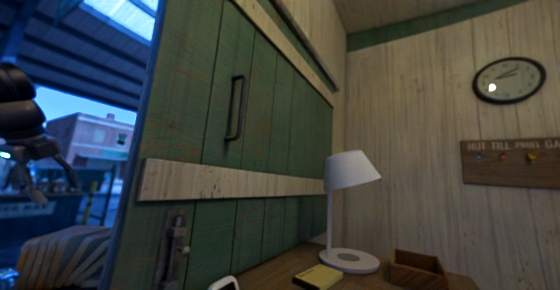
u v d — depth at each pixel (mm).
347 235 1379
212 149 463
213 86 471
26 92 329
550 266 950
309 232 889
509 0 1191
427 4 1311
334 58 1360
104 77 7543
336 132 1343
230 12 524
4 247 3194
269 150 655
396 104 1376
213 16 477
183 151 403
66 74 7003
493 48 1180
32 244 439
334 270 557
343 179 626
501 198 1053
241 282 489
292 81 800
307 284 473
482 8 1243
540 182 992
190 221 410
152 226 350
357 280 537
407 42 1413
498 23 1193
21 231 3214
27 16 4992
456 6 1306
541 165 1001
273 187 646
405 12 1386
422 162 1243
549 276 947
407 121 1324
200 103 440
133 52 6589
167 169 363
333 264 595
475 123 1154
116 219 388
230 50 520
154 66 363
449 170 1172
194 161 423
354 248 1343
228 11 518
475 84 1159
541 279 955
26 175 363
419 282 500
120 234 315
